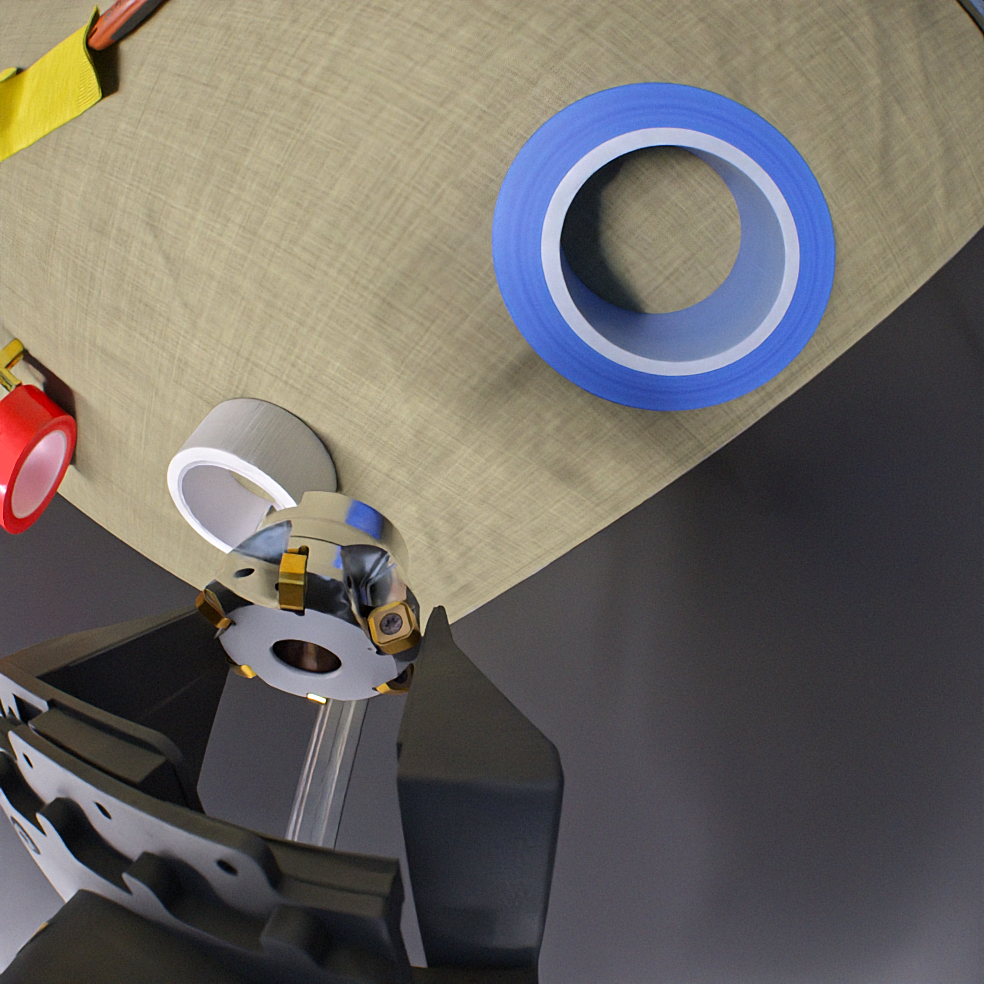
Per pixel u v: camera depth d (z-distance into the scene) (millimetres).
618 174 142
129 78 95
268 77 115
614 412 222
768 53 86
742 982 63
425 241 172
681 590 203
